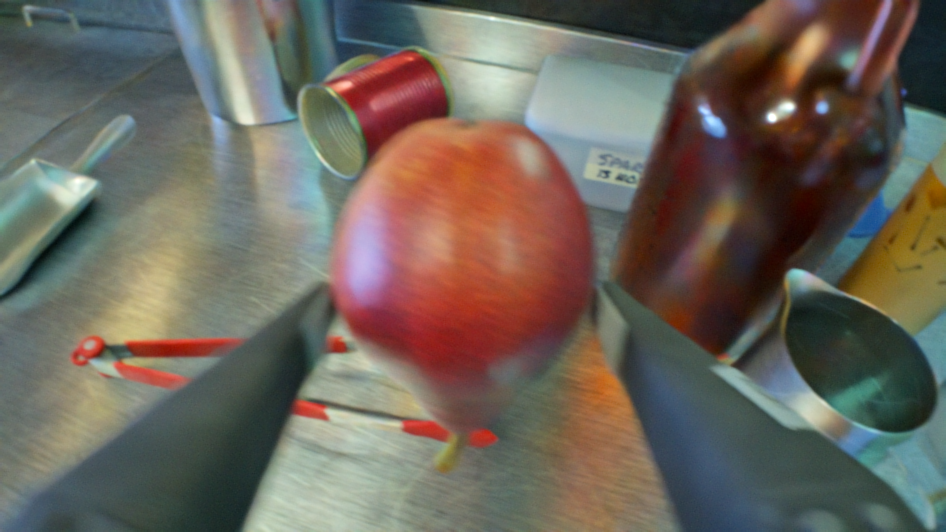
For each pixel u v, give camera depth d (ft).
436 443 0.964
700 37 1.784
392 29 2.060
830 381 0.905
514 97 1.868
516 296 0.318
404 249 0.318
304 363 0.344
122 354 1.029
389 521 0.862
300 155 1.571
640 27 1.830
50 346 1.059
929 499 0.578
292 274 1.238
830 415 0.641
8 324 1.091
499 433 0.983
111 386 1.005
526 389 1.051
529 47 1.942
